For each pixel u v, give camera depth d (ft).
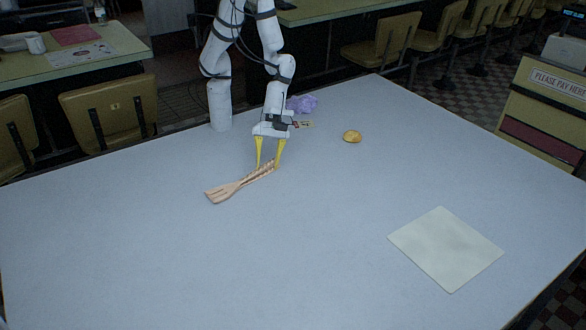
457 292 3.301
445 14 9.750
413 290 3.309
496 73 14.472
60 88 7.384
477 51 16.258
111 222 3.845
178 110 11.600
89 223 3.825
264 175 4.461
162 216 3.932
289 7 9.595
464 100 12.625
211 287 3.282
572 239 3.818
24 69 6.471
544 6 14.895
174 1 14.024
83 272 3.361
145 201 4.101
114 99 5.886
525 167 4.763
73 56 6.951
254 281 3.342
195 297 3.200
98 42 7.329
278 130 4.108
